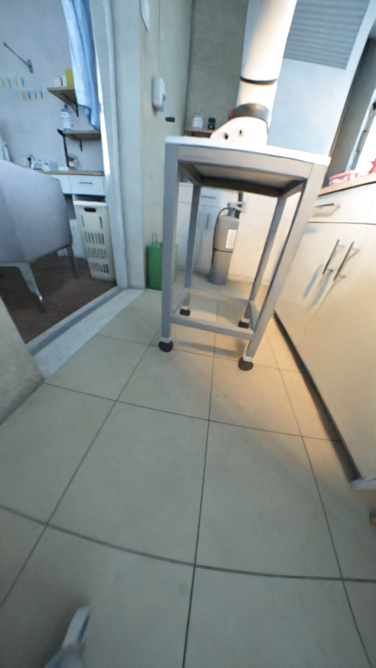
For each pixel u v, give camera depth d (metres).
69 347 0.763
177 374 0.723
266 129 0.460
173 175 0.445
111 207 1.062
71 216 2.066
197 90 1.388
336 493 0.421
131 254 1.276
